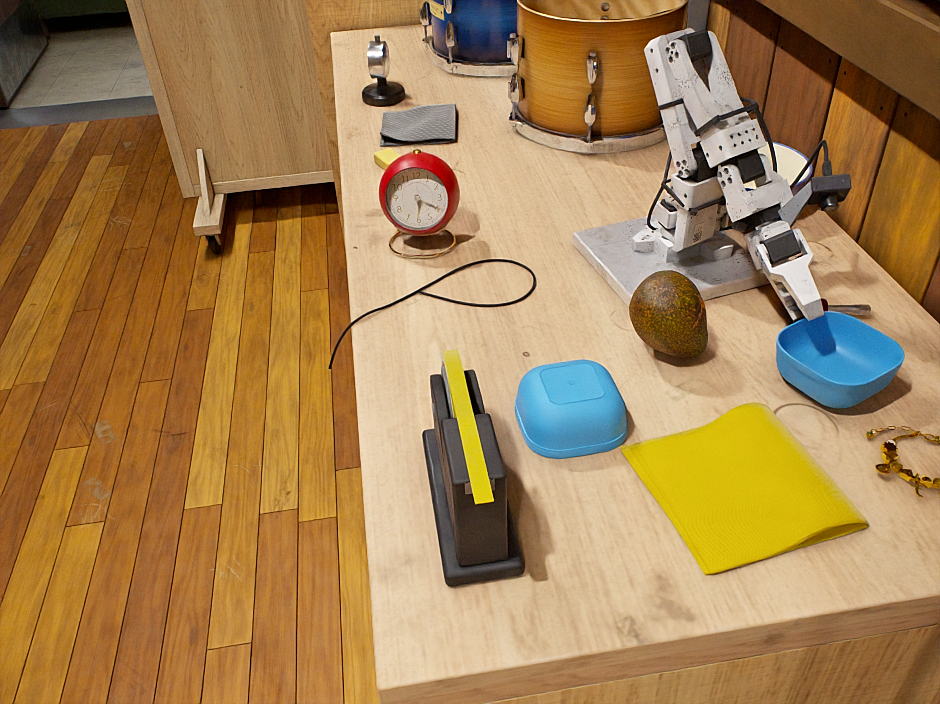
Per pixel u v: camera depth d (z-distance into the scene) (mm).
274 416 2018
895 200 935
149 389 2119
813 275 950
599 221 1067
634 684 626
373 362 858
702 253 958
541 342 873
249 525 1751
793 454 706
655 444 742
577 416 724
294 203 2882
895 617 626
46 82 3954
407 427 779
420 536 677
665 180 893
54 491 1852
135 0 2278
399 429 777
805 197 809
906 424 755
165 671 1492
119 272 2572
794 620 605
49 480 1880
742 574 635
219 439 1962
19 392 2131
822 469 701
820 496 668
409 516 694
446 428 614
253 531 1738
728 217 942
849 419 763
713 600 618
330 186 2973
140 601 1612
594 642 595
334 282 2476
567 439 727
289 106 2531
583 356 851
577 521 682
